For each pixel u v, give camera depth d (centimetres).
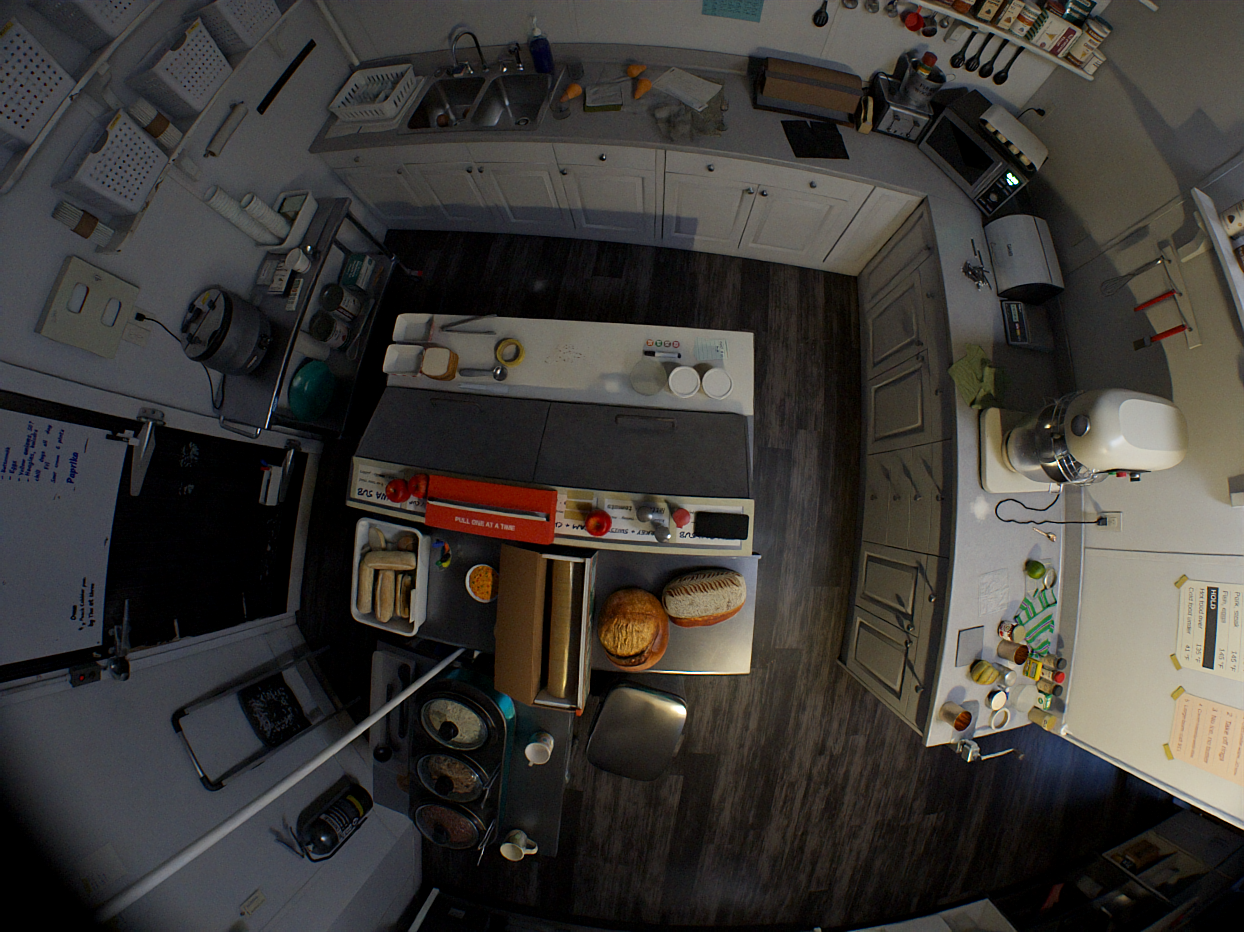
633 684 136.3
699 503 114.1
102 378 83.1
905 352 182.7
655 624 113.5
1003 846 137.0
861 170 166.4
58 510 62.1
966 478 128.3
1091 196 120.0
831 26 149.3
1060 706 93.6
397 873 116.5
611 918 133.1
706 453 124.9
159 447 106.2
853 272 249.4
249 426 156.9
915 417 167.4
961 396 137.2
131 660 79.2
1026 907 103.4
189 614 110.6
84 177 57.0
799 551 205.7
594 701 180.5
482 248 254.4
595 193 208.2
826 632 192.4
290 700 133.1
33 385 56.4
